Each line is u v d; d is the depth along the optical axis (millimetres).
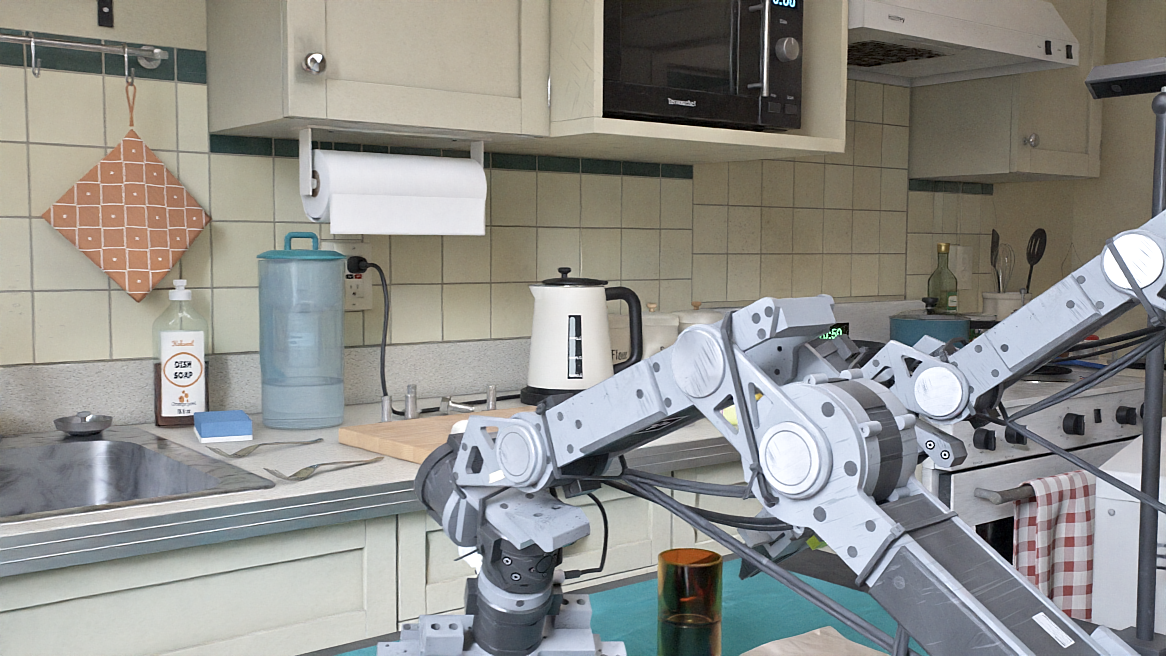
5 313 1696
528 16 1868
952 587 606
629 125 1865
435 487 921
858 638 1307
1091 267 899
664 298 2492
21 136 1695
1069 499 2159
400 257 2089
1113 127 3398
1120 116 3381
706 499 1765
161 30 1814
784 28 2095
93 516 1203
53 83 1717
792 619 1371
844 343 1061
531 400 2026
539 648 928
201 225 1806
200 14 1850
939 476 2081
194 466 1463
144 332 1818
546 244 2289
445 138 1892
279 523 1297
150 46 1795
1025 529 2151
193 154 1850
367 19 1702
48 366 1723
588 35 1822
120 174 1711
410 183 1815
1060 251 3472
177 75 1828
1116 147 3393
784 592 1476
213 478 1404
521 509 868
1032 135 2742
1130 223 3370
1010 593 625
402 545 1431
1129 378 2513
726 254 2602
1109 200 3415
